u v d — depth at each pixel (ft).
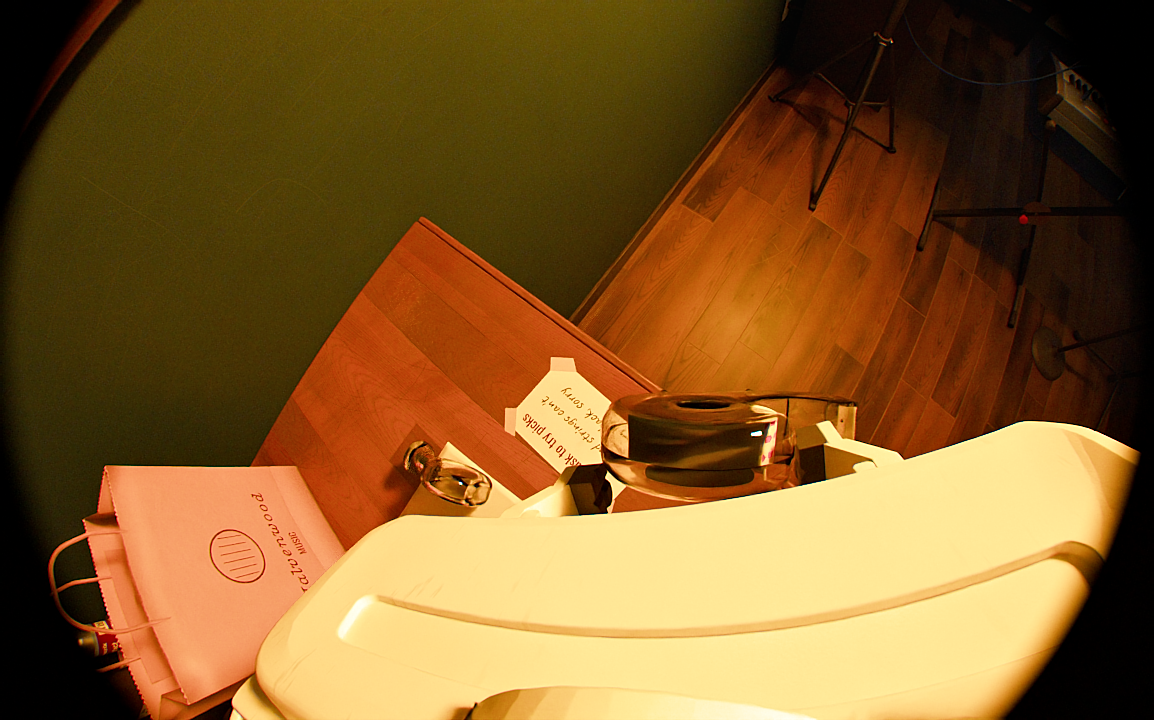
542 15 1.542
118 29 0.440
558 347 1.502
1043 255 3.633
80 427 0.767
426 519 0.365
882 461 0.261
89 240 0.629
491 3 1.301
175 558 0.746
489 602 0.225
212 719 2.270
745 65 4.183
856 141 4.726
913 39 3.036
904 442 3.643
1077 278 3.383
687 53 2.858
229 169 0.927
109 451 0.898
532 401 1.463
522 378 1.496
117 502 0.678
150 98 0.605
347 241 1.531
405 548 0.313
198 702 0.592
